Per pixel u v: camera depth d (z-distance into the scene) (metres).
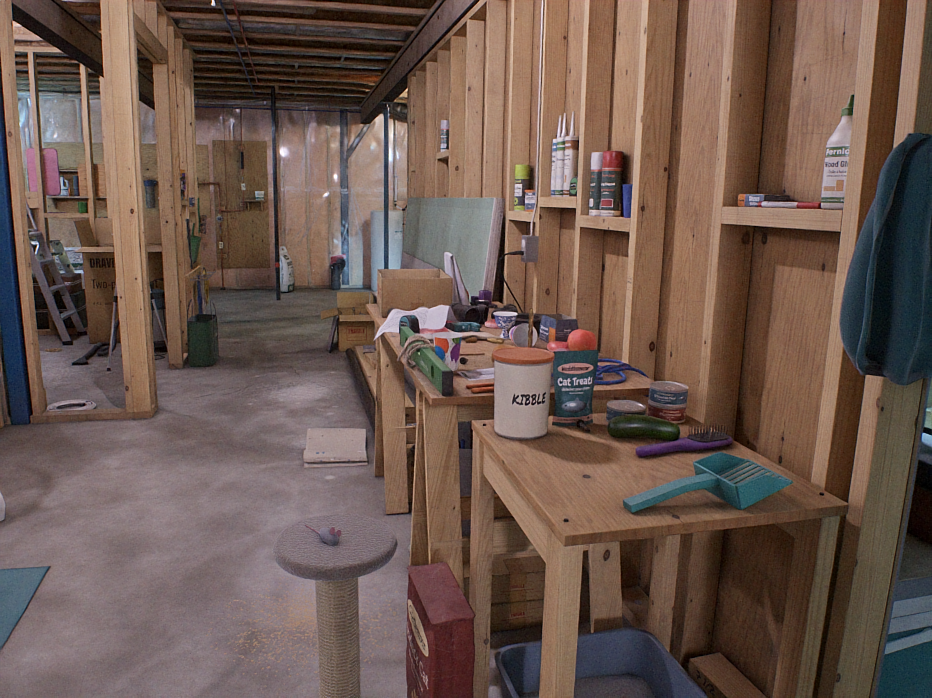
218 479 3.061
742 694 1.580
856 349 1.044
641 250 1.974
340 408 4.145
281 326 6.742
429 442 1.855
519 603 2.007
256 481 3.050
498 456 1.378
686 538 1.741
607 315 2.364
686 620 1.760
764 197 1.439
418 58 5.067
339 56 6.445
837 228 1.220
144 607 2.081
